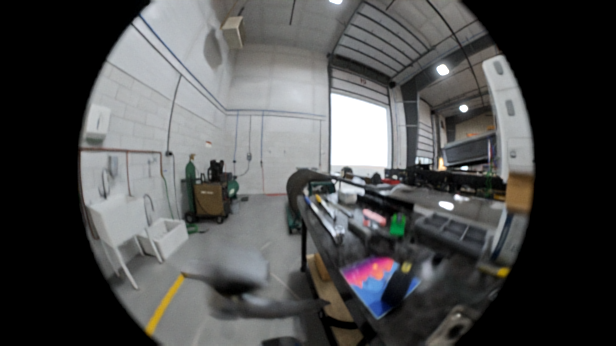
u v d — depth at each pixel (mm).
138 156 810
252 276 100
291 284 932
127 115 519
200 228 1649
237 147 3994
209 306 118
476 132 5008
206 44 1640
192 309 396
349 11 2233
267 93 4097
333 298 643
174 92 1309
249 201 3396
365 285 229
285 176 4505
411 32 2097
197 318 343
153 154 1101
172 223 1210
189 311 364
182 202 1794
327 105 4724
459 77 3047
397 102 5642
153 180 1106
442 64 2855
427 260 249
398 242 379
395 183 1695
